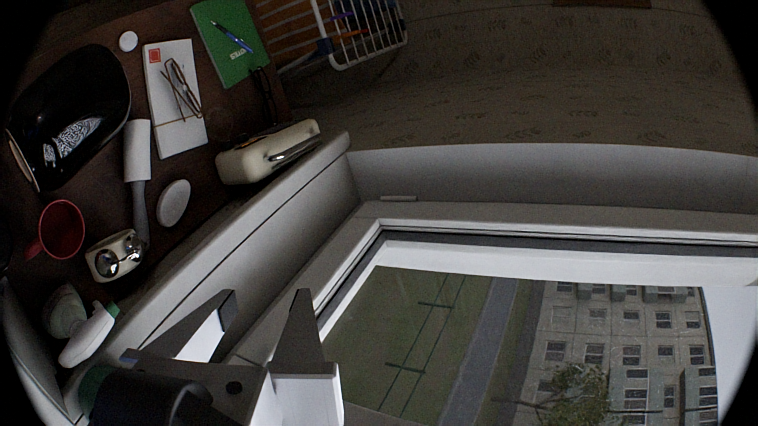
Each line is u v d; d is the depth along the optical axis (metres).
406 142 0.734
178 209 0.572
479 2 1.112
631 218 0.487
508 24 1.117
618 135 0.530
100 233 0.452
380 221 0.711
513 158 0.619
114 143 0.464
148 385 0.077
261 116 0.764
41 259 0.345
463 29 1.208
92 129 0.320
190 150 0.610
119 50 0.435
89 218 0.431
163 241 0.568
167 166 0.568
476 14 1.148
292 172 0.650
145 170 0.484
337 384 0.133
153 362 0.114
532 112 0.719
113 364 0.339
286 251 0.641
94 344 0.261
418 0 1.206
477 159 0.655
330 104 1.347
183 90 0.565
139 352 0.133
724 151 0.385
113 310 0.289
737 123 0.447
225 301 0.213
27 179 0.289
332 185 0.751
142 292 0.504
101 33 0.390
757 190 0.359
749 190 0.373
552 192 0.618
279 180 0.630
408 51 1.363
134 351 0.133
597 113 0.638
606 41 0.966
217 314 0.201
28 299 0.315
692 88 0.677
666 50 0.843
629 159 0.505
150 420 0.066
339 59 1.517
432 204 0.695
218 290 0.509
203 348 0.173
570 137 0.567
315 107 1.386
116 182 0.476
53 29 0.703
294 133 0.689
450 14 1.191
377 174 0.782
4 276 0.270
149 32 0.480
